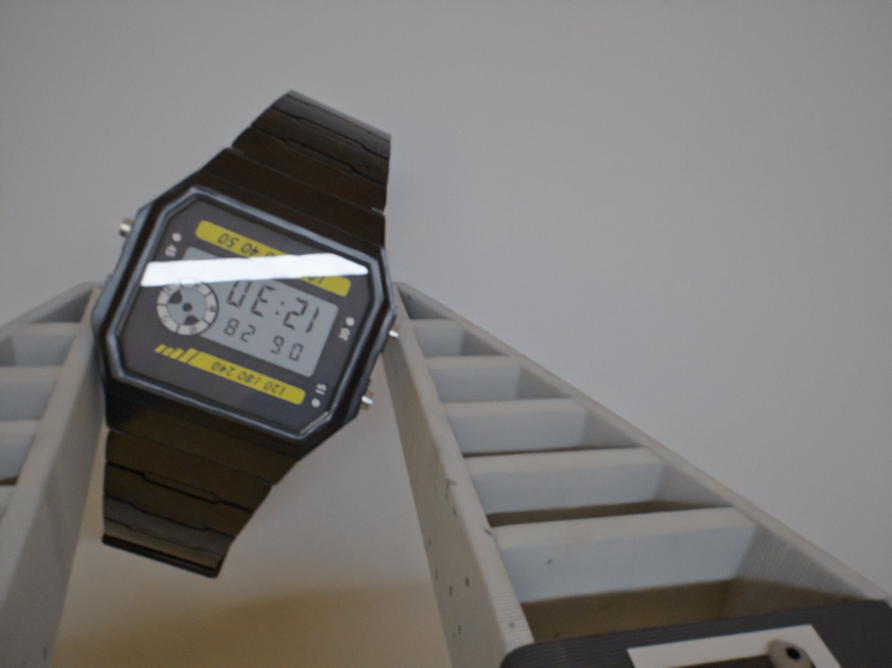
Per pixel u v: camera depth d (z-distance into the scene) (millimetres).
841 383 188
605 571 81
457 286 167
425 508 94
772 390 184
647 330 177
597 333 174
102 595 150
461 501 81
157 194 153
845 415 189
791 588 82
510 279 170
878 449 191
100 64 151
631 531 80
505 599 69
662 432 178
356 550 162
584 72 174
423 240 165
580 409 100
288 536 158
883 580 190
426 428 93
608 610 85
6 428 83
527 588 80
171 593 153
